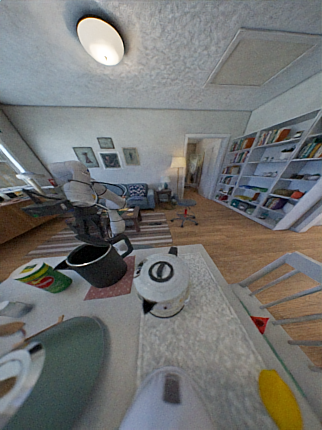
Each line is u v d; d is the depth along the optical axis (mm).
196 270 446
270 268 464
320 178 1202
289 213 1535
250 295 556
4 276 1102
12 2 718
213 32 904
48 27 847
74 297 365
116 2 729
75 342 218
